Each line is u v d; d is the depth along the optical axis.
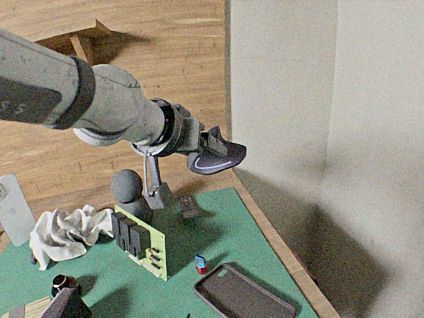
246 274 0.335
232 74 0.628
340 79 0.740
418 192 0.536
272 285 0.317
